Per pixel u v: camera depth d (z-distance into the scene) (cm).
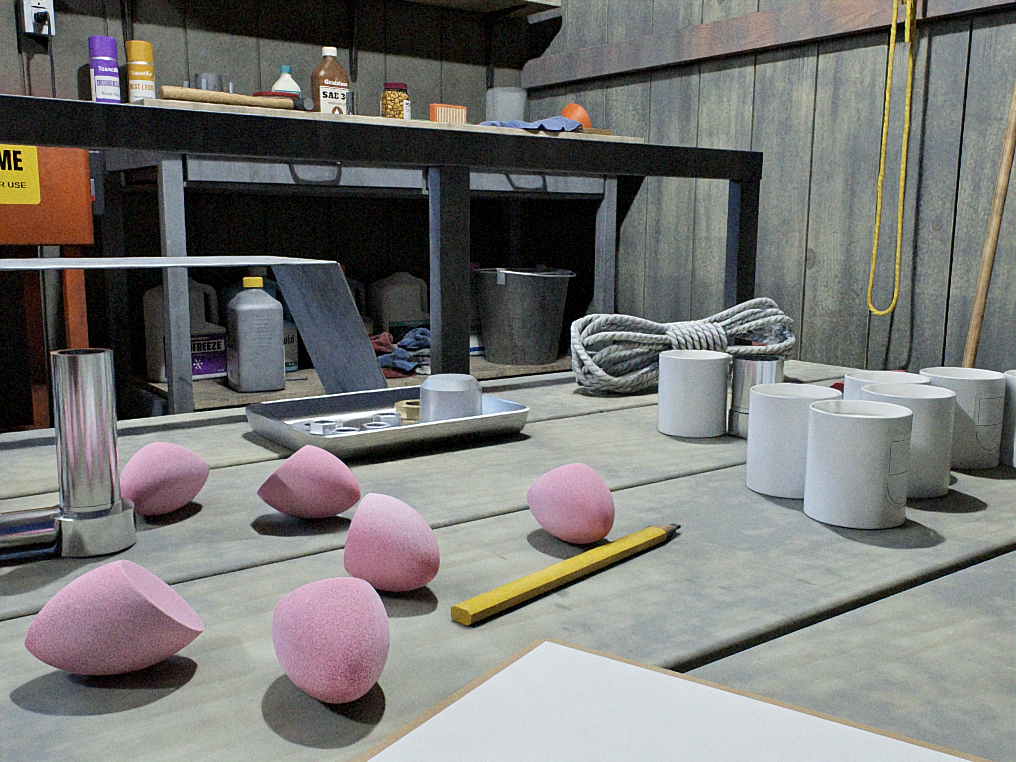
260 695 35.3
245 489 62.4
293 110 222.5
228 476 65.5
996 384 67.9
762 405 61.2
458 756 30.6
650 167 113.4
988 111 212.6
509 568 48.3
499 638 40.2
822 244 248.4
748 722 32.8
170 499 55.5
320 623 33.5
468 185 99.0
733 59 265.7
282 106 224.8
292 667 33.6
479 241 332.4
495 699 34.2
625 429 81.2
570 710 33.5
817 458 56.0
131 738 32.4
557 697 34.4
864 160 237.1
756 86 260.5
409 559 43.1
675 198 286.9
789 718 33.1
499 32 326.1
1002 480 65.8
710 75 272.5
